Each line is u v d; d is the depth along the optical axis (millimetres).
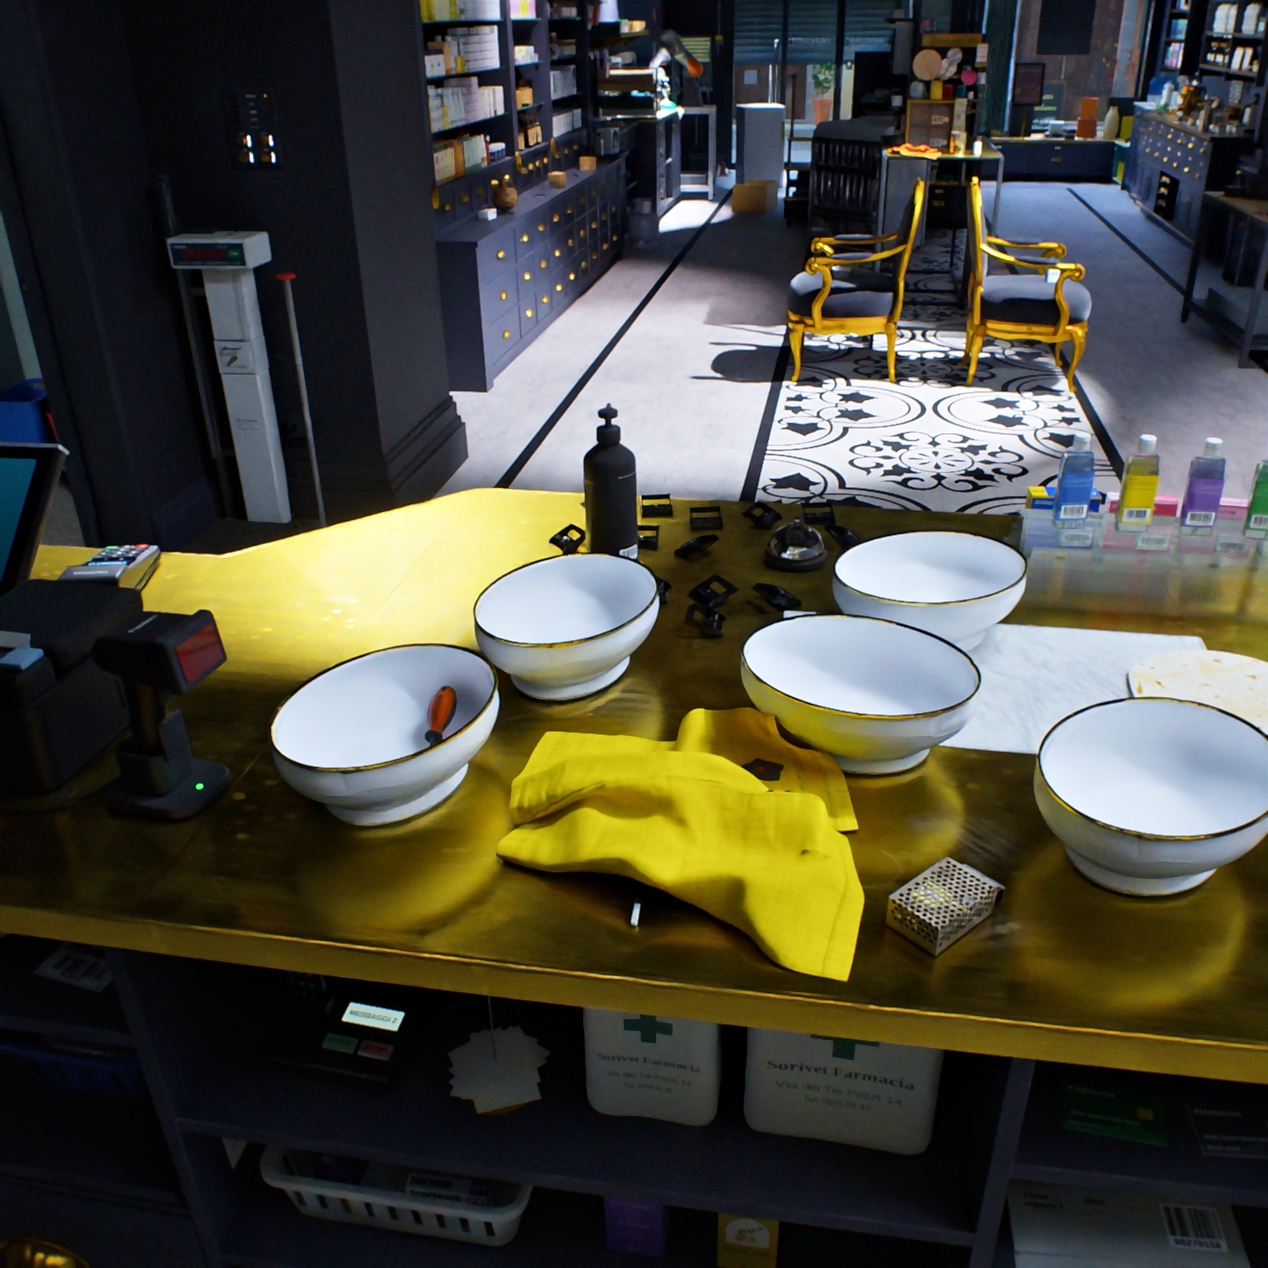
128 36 3777
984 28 12607
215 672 1339
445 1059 1201
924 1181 1065
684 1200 1061
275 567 1592
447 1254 1241
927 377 6223
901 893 943
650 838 995
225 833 1073
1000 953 921
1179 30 11410
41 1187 1248
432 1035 1230
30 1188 1252
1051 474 4912
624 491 1481
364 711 1186
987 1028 870
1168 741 1088
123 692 1212
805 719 1095
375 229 4121
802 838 1001
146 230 3979
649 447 5287
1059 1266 1037
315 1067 1169
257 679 1323
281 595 1515
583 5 8418
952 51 6255
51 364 3787
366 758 1143
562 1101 1152
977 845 1041
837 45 13659
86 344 3770
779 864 975
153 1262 1272
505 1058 1158
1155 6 12829
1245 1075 849
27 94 3412
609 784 1034
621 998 921
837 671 1245
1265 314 6379
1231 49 9733
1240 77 9819
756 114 12459
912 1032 885
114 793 1107
